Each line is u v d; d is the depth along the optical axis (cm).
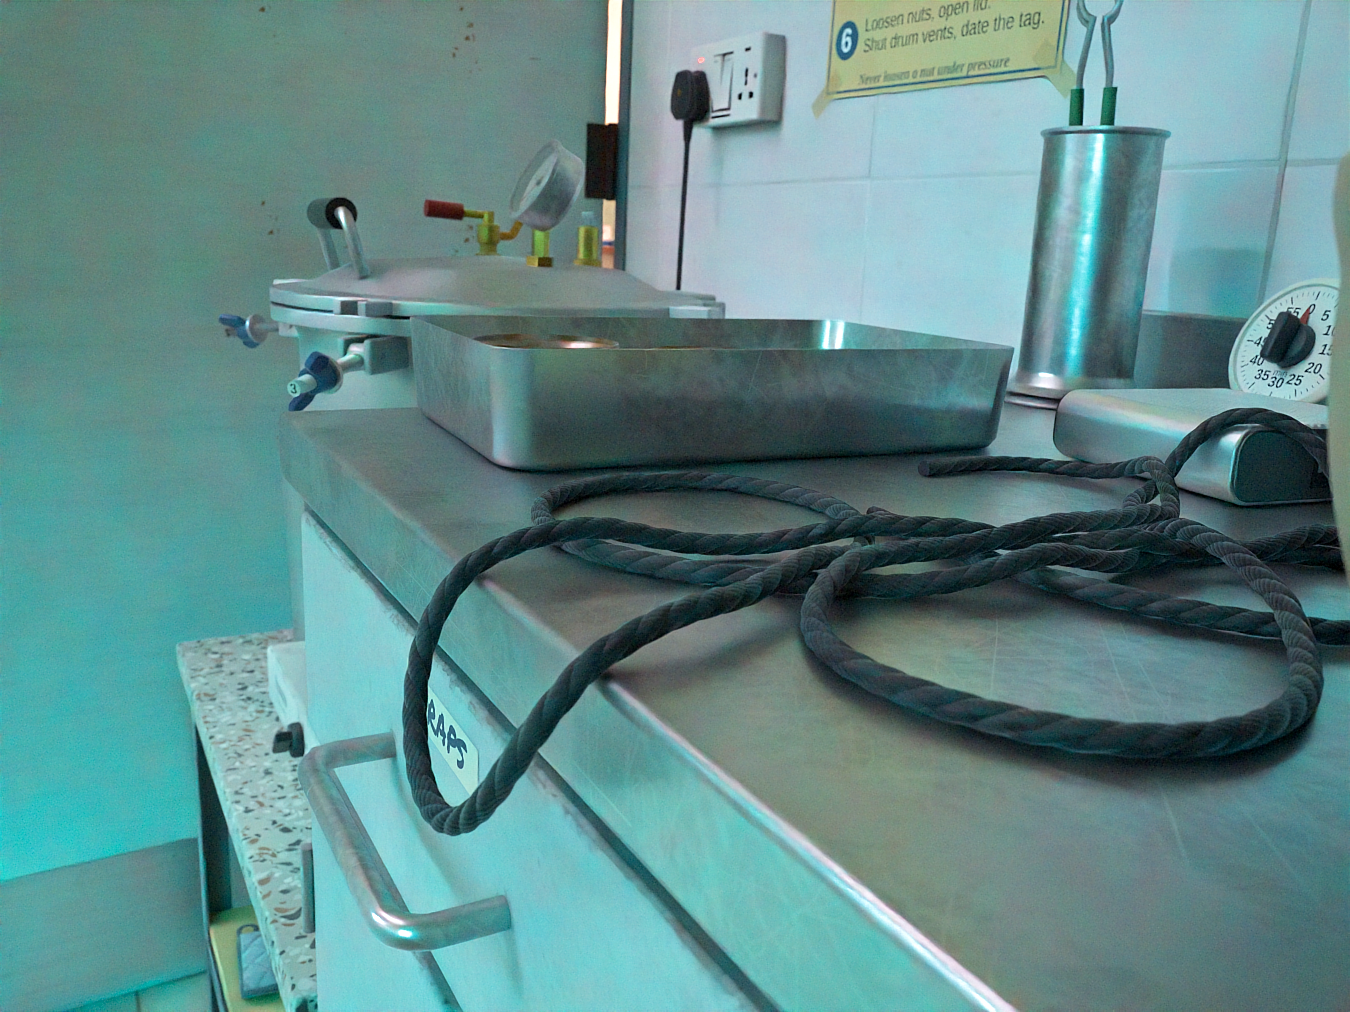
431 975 40.8
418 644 30.3
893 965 16.0
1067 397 52.1
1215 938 15.8
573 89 144.5
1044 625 28.9
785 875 18.3
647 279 144.1
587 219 95.4
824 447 49.7
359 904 32.1
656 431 45.9
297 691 94.8
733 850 19.7
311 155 129.3
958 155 94.1
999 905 16.4
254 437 132.8
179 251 124.2
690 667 25.0
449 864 36.8
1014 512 41.4
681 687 23.8
